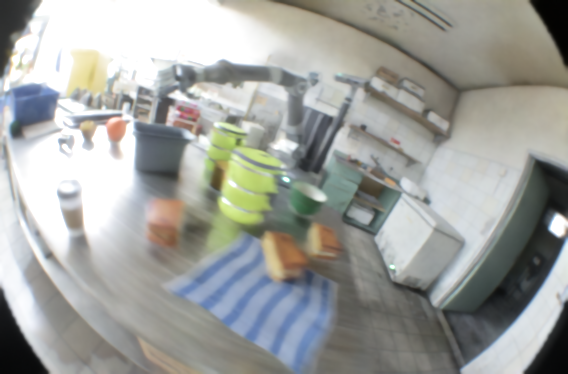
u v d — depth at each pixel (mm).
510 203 1212
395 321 1359
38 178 261
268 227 588
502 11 514
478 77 1727
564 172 873
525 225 1197
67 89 1779
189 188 597
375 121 2903
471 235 1597
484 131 1781
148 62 3064
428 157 2917
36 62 1320
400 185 2888
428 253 1699
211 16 2682
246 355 232
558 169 1035
